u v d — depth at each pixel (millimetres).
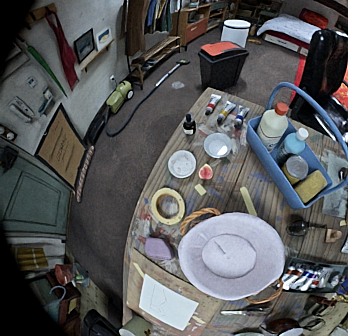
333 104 1151
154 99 1448
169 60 1798
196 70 1765
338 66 920
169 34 1785
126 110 1310
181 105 1480
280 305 296
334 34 611
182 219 391
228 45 1301
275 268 298
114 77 1158
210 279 280
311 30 2558
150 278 247
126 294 131
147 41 1429
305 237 440
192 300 251
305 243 430
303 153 521
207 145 505
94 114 1040
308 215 477
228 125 570
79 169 786
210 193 451
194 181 457
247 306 284
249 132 503
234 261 353
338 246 436
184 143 504
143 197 389
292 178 423
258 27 2904
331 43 633
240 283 296
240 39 1603
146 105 1394
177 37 1646
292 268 360
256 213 452
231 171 497
